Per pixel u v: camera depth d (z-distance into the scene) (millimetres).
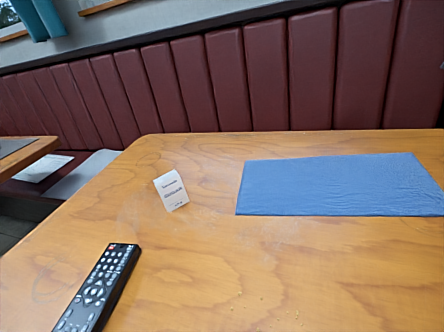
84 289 289
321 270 267
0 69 1347
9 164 740
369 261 264
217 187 428
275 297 254
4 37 1283
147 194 456
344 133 486
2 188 1280
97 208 453
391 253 266
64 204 488
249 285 270
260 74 855
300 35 750
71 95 1267
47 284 331
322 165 412
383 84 737
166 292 284
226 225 350
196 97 997
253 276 278
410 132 443
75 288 316
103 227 404
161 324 256
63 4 1081
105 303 267
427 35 642
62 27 972
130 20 1017
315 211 335
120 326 263
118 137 1306
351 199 338
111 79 1114
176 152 572
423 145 405
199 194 423
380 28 671
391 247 272
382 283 243
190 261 313
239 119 974
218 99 964
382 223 299
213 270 295
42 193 1139
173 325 252
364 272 256
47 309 299
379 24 667
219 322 245
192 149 567
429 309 217
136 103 1131
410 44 664
